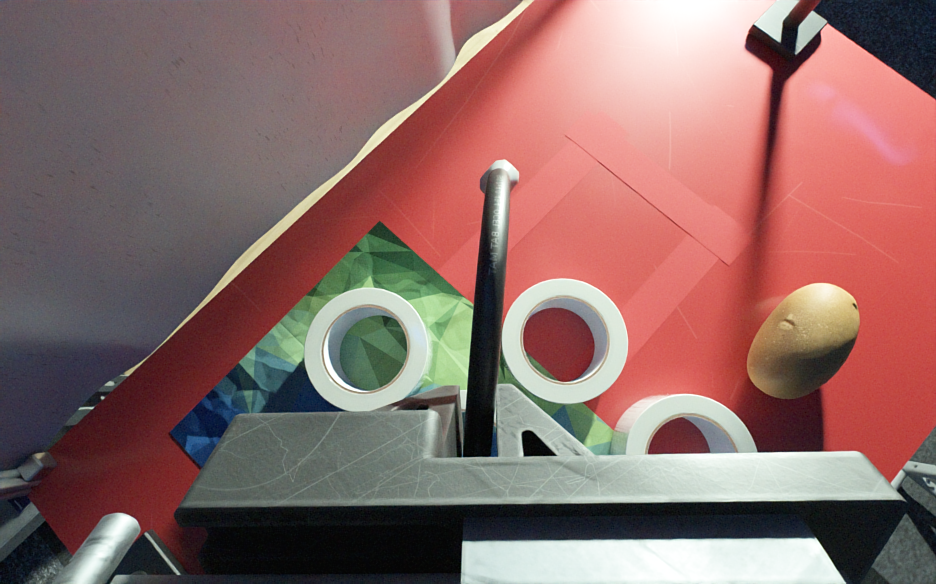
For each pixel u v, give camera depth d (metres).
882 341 0.466
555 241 0.496
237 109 0.358
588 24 0.547
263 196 0.458
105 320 0.403
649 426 0.409
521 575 0.051
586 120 0.523
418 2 0.415
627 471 0.059
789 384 0.414
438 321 0.482
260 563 0.063
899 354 0.463
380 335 0.481
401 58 0.458
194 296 0.478
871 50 1.499
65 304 0.360
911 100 0.517
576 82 0.533
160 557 0.434
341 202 0.512
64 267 0.339
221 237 0.457
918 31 1.507
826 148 0.508
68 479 0.462
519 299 0.435
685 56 0.535
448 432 0.082
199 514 0.058
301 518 0.058
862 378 0.459
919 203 0.493
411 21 0.427
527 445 0.103
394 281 0.492
